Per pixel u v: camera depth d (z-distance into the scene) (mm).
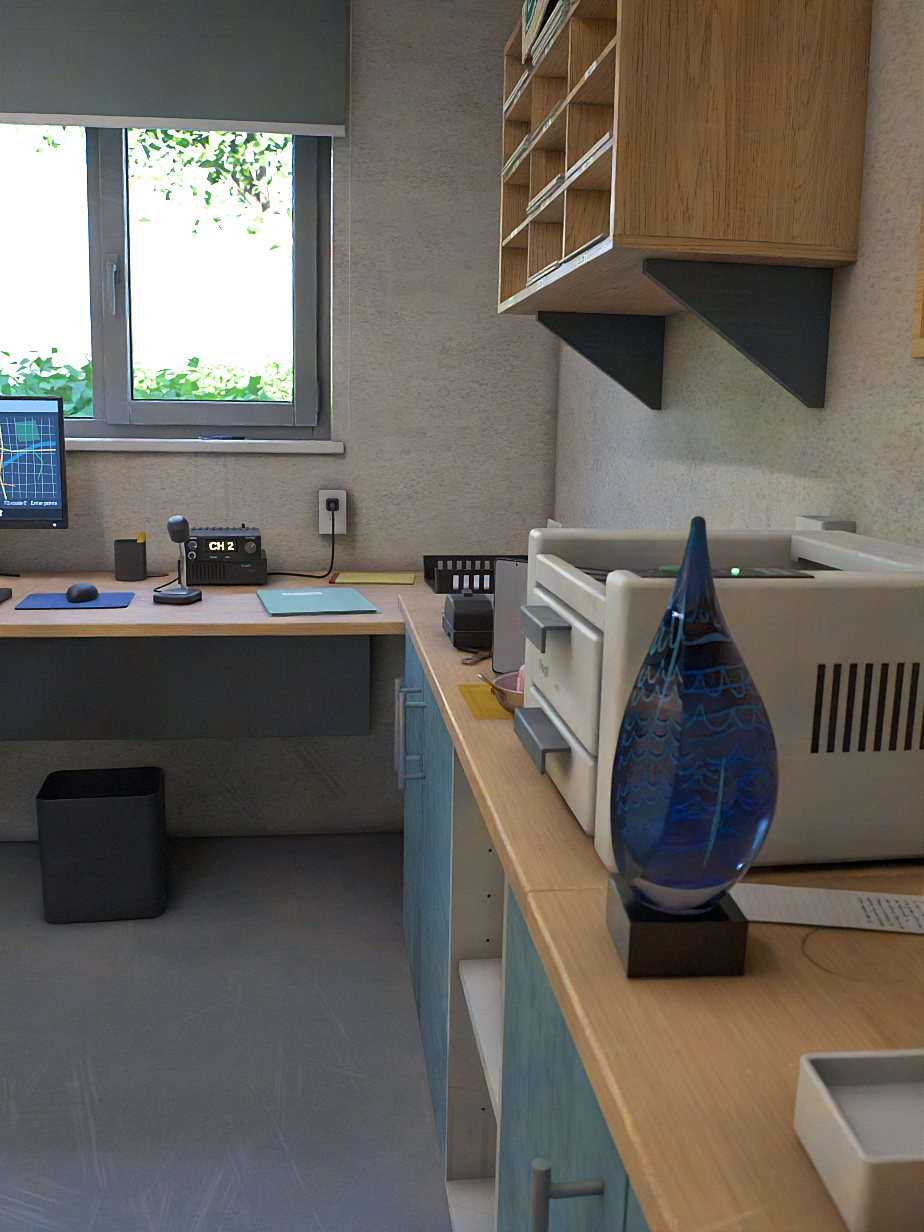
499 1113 1009
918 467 1108
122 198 2690
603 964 685
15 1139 1662
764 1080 563
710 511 1715
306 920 2444
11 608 2207
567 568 972
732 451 1620
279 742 2897
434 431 2798
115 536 2740
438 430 2799
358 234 2682
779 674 794
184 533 2304
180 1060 1892
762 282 1280
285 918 2451
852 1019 623
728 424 1635
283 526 2792
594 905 770
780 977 671
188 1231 1483
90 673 2738
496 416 2812
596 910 762
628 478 2176
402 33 2606
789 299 1289
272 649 2789
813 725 805
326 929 2403
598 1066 582
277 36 2531
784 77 1180
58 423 2480
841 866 844
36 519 2514
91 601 2284
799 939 722
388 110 2636
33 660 2713
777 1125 526
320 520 2760
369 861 2781
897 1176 434
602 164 1289
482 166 2690
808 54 1179
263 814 2928
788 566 1108
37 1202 1526
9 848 2800
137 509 2735
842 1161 455
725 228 1203
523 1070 885
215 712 2800
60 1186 1562
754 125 1186
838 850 828
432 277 2725
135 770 2565
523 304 1798
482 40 2633
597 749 841
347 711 2846
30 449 2482
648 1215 490
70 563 2737
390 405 2771
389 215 2683
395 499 2818
